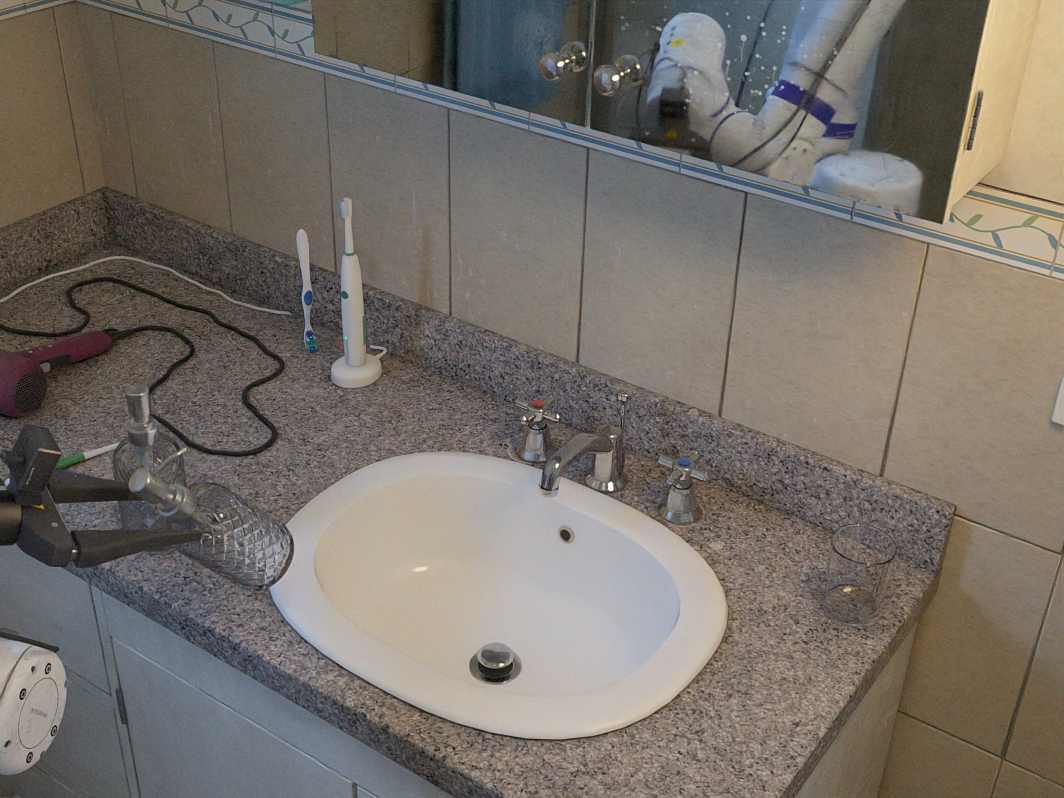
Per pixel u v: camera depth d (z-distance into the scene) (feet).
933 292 4.538
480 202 5.539
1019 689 5.038
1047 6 3.940
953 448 4.753
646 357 5.384
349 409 5.780
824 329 4.847
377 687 4.398
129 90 6.540
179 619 4.720
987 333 4.490
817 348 4.899
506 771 4.113
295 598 4.699
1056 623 4.822
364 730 4.331
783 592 4.840
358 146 5.809
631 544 5.042
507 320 5.740
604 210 5.189
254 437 5.586
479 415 5.764
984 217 4.320
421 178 5.675
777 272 4.858
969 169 3.910
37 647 3.521
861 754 5.090
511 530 5.391
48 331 6.276
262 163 6.213
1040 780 5.165
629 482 5.380
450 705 4.291
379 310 6.084
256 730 4.895
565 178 5.231
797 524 5.176
